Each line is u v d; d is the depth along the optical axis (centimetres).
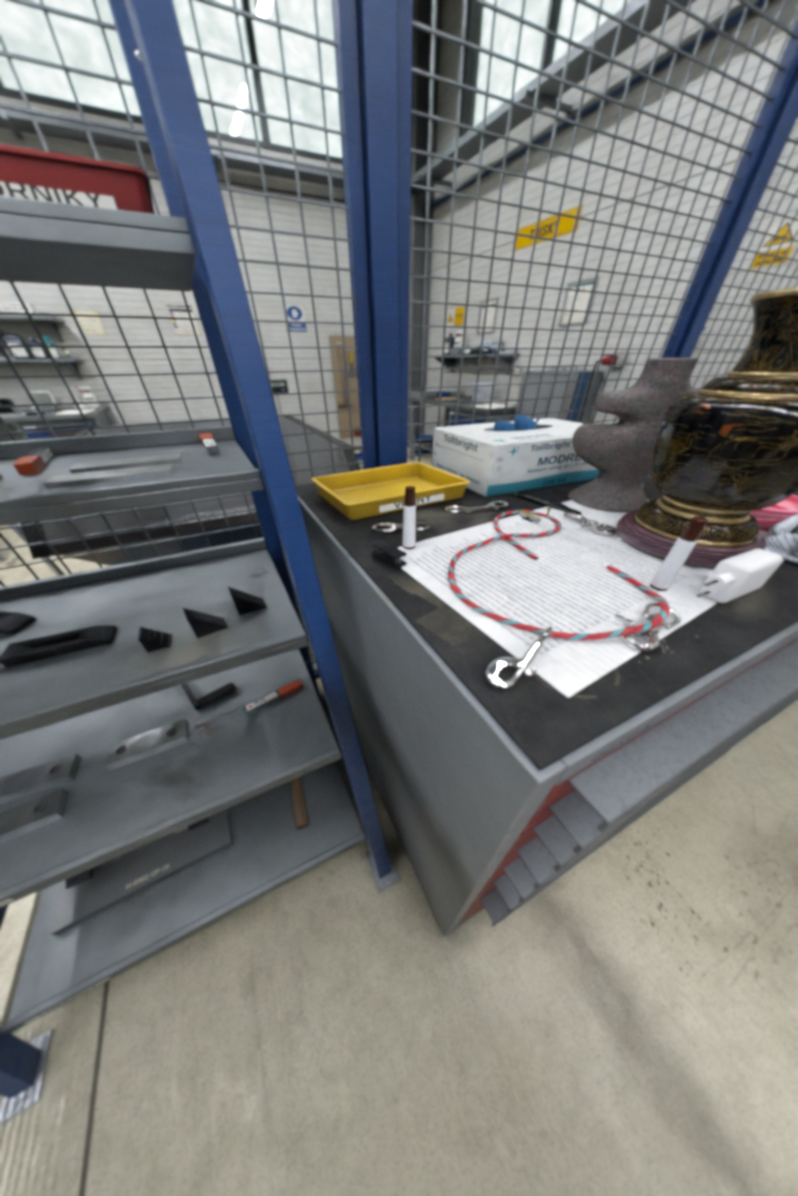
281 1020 64.2
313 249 339.3
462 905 51.4
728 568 37.3
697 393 42.3
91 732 71.3
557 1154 53.2
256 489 44.9
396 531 56.5
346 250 350.4
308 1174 52.0
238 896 70.8
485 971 69.1
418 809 58.2
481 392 331.2
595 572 45.0
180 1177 51.9
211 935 73.8
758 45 153.0
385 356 71.6
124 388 337.5
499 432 75.2
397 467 78.1
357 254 61.4
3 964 70.5
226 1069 59.8
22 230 30.1
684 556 38.0
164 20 27.1
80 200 32.3
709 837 88.1
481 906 68.8
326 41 47.8
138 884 71.0
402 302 68.6
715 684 32.5
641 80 188.5
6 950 72.2
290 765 65.1
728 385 37.9
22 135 241.3
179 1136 54.7
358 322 67.3
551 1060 60.3
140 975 69.1
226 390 60.5
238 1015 64.7
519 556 48.8
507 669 31.2
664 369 51.5
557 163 236.1
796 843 86.9
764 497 39.6
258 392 38.1
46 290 283.7
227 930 74.4
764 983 67.5
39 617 60.8
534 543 52.2
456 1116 55.9
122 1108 56.8
